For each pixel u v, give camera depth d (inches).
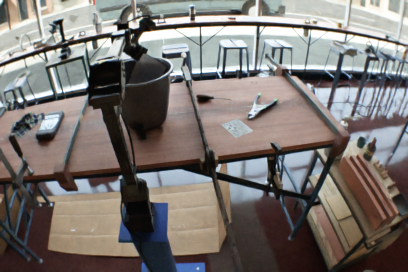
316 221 66.44
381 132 111.70
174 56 112.23
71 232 73.29
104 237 72.83
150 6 241.88
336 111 126.55
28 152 42.38
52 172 38.39
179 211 81.58
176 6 246.86
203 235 74.49
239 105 52.71
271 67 70.66
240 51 129.92
